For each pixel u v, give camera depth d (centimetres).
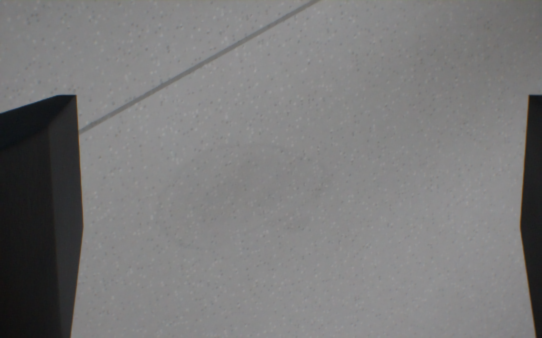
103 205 137.3
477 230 165.7
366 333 166.0
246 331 156.2
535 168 12.5
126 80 130.8
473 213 163.7
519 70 154.7
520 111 158.3
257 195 146.2
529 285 12.8
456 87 151.5
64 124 12.2
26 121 11.5
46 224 11.4
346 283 159.8
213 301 151.3
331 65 141.6
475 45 149.6
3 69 124.0
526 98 157.6
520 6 149.7
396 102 148.5
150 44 129.9
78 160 13.0
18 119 11.6
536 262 12.5
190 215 143.3
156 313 148.3
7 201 10.4
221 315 153.0
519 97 157.0
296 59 139.0
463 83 151.7
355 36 141.1
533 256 12.6
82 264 140.0
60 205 11.9
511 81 155.1
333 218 153.3
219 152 140.7
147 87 132.3
